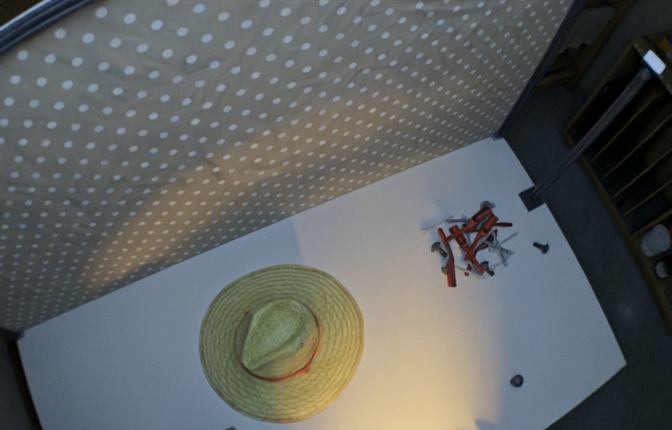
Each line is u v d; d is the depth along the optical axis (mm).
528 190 1151
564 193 2008
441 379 973
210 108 604
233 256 1063
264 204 978
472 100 956
